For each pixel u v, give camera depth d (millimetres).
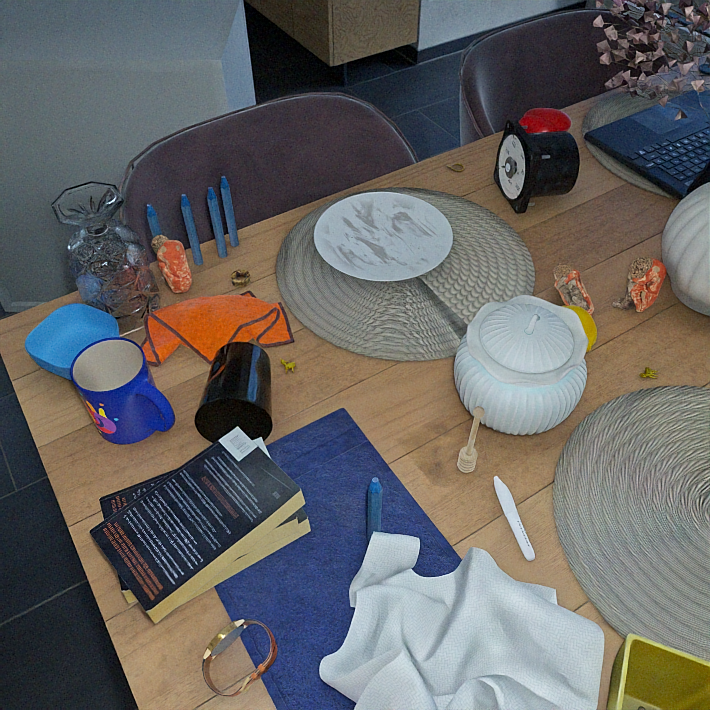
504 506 735
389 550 649
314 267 998
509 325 739
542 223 1071
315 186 1335
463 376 759
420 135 2642
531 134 1051
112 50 1458
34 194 1713
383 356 884
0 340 908
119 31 1519
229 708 613
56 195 1715
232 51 1548
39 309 947
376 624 609
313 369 875
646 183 1136
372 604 605
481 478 770
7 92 1506
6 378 1845
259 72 2978
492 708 585
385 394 848
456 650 591
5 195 1717
